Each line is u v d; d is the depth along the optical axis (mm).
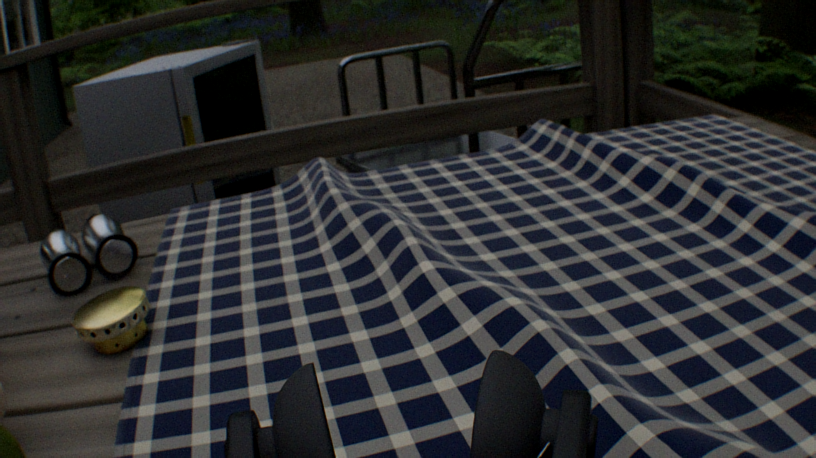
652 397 377
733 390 375
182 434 400
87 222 693
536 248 613
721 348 420
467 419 393
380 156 2600
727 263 534
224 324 538
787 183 695
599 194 722
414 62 2721
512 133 3815
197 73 1711
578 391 136
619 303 500
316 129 1569
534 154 882
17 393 454
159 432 402
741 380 382
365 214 658
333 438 389
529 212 699
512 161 871
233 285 608
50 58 5899
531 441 128
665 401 373
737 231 575
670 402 372
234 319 545
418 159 2503
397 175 866
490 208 721
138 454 380
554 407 374
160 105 1702
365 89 5705
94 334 497
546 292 529
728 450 284
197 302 581
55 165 4650
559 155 844
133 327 513
